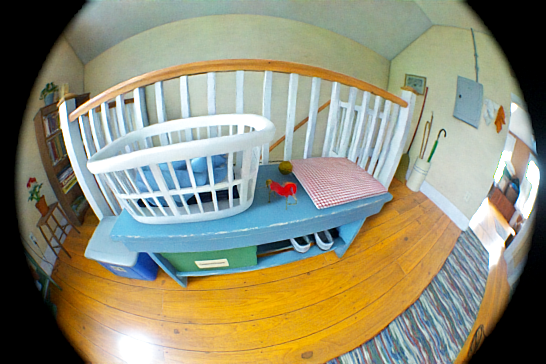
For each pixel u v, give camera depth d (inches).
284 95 57.94
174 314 16.45
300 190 21.28
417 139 55.50
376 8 23.70
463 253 21.04
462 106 23.22
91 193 17.12
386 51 48.34
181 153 8.79
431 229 34.53
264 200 19.05
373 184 20.90
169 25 26.38
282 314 20.16
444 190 42.48
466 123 24.95
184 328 14.76
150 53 30.55
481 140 18.74
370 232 36.59
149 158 8.09
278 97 57.85
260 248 26.61
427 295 16.56
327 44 47.34
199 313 18.16
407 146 62.87
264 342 15.40
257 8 31.39
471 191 26.89
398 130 33.89
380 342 12.07
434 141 45.40
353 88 23.86
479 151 20.89
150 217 12.64
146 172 11.64
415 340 8.85
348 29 40.53
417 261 25.84
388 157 39.51
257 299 22.44
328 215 17.51
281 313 20.30
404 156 60.12
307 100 61.44
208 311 18.93
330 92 61.41
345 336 15.33
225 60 16.38
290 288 24.68
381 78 61.12
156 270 22.52
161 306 16.80
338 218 19.47
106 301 10.71
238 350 13.60
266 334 16.73
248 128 62.05
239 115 19.81
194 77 43.87
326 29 42.62
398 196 51.83
